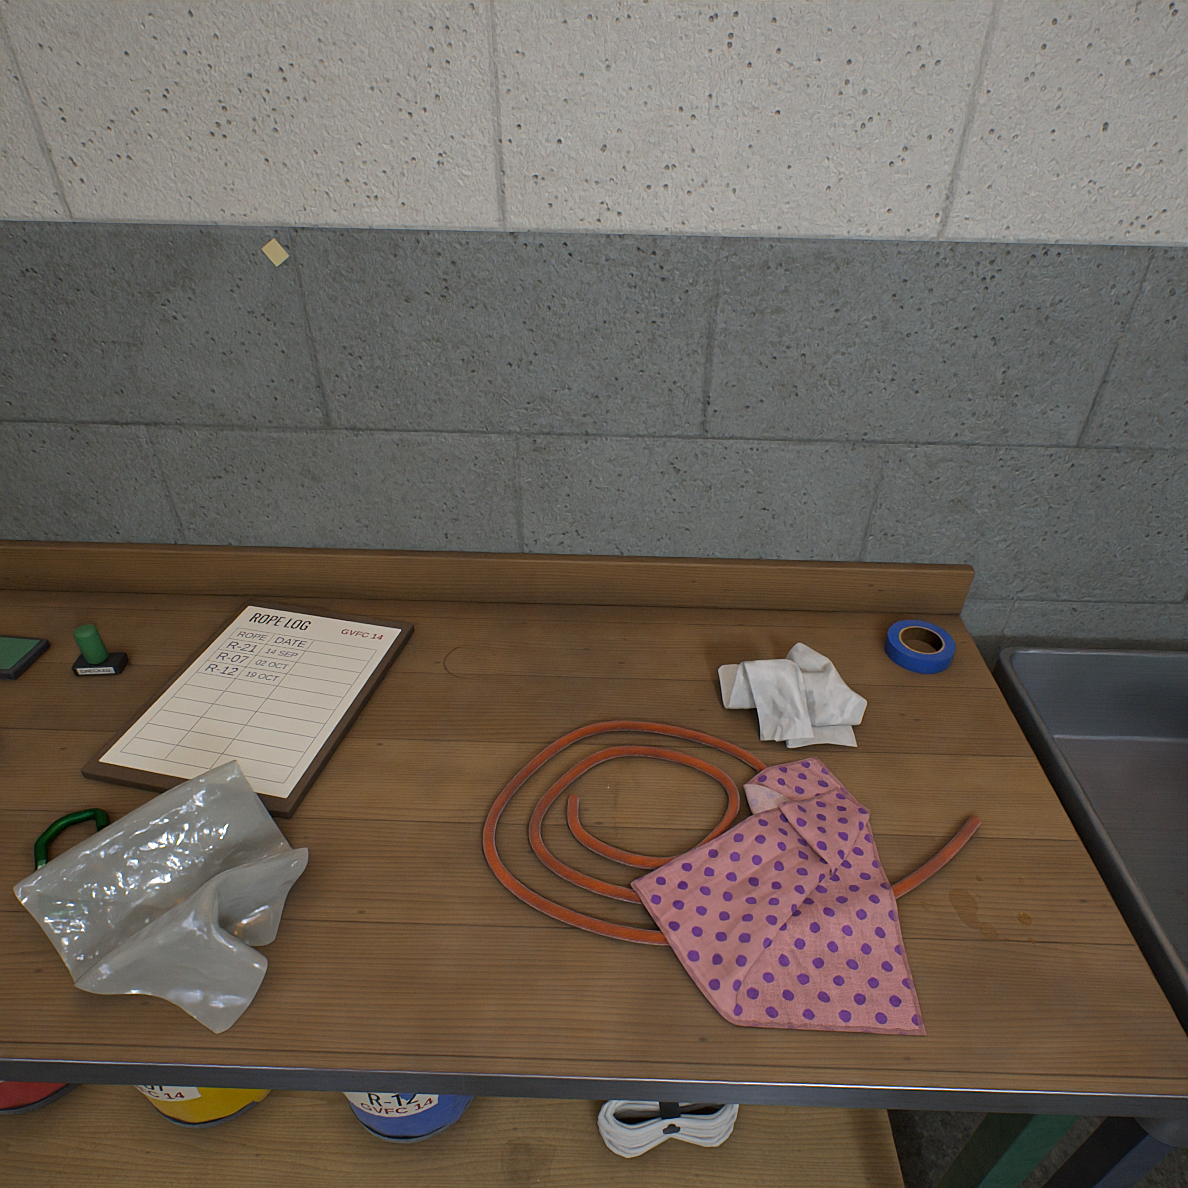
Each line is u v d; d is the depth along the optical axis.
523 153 0.764
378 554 1.021
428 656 0.970
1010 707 0.956
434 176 0.778
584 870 0.733
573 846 0.754
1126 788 1.012
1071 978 0.658
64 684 0.920
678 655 0.979
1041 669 1.013
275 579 1.043
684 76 0.724
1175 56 0.707
